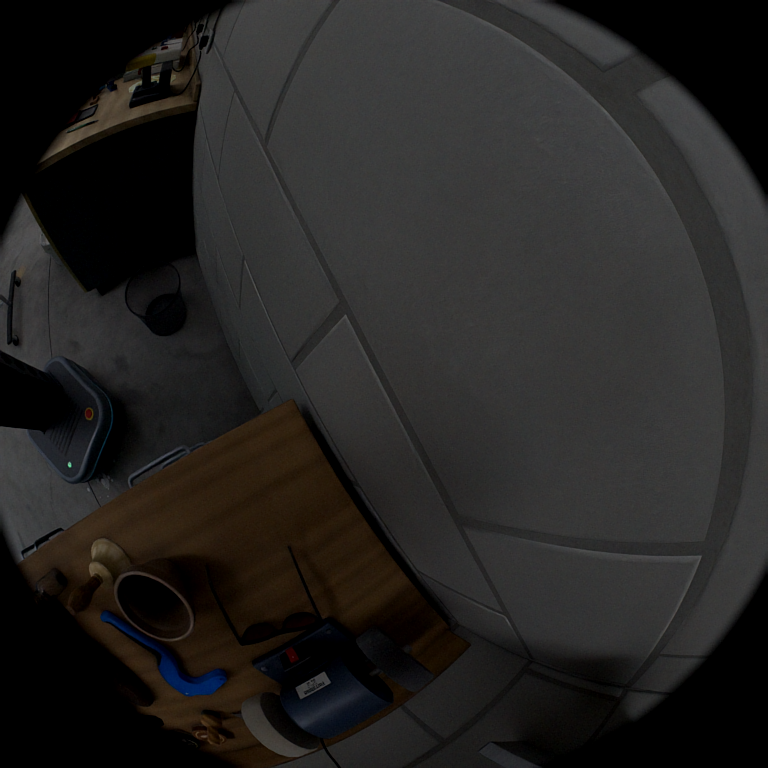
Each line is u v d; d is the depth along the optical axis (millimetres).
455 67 58
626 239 61
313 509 378
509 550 191
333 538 383
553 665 233
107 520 197
